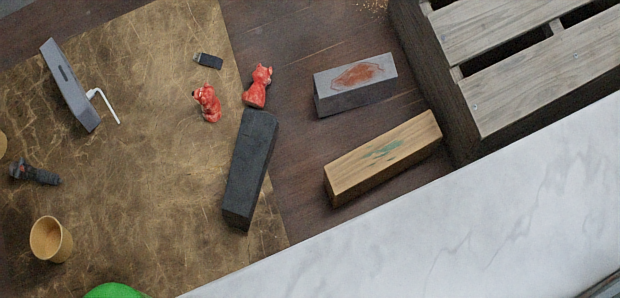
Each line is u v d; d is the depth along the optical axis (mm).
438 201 560
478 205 559
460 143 869
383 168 865
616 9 847
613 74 845
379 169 864
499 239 549
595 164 571
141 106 969
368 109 969
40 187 926
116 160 940
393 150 873
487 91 803
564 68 815
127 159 941
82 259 891
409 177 934
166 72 987
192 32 1010
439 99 900
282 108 970
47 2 1039
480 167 570
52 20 1027
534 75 811
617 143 577
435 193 563
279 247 897
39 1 1040
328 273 540
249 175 865
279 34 1012
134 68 990
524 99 800
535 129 904
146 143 949
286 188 929
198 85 980
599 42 828
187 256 893
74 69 991
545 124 910
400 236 550
